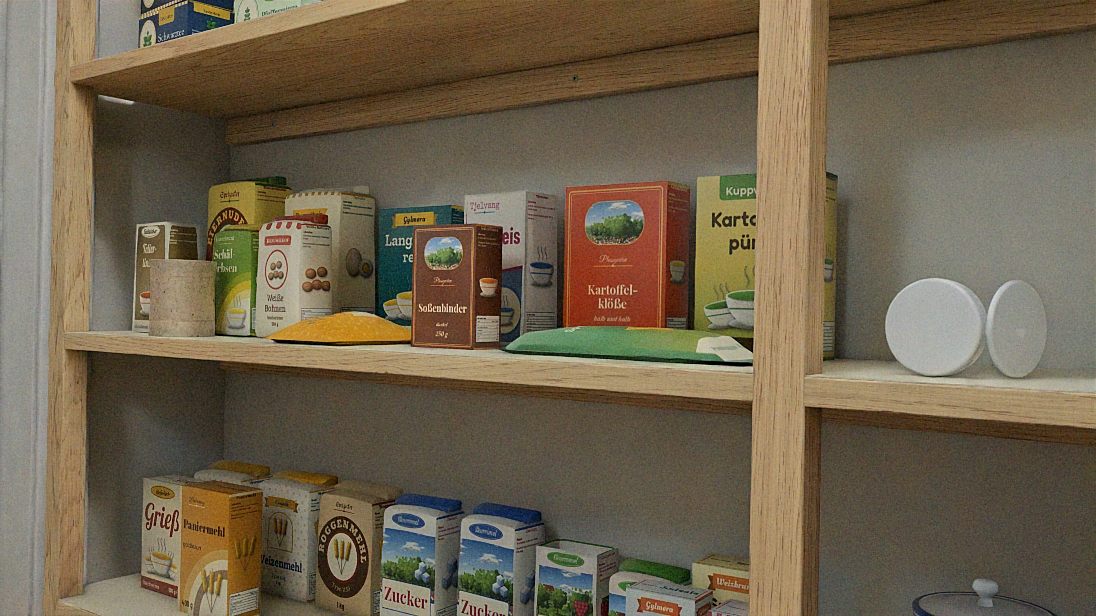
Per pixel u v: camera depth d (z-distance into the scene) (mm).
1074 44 853
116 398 1426
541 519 1189
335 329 1043
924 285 704
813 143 696
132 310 1444
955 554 905
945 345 693
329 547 1269
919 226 929
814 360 702
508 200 1099
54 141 1323
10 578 1357
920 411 642
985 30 874
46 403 1333
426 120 1307
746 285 937
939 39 897
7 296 1376
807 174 690
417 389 1317
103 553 1414
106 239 1412
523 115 1216
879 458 948
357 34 1046
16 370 1357
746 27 992
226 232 1271
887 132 948
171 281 1200
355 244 1285
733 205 947
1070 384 648
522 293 1084
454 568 1178
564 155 1178
